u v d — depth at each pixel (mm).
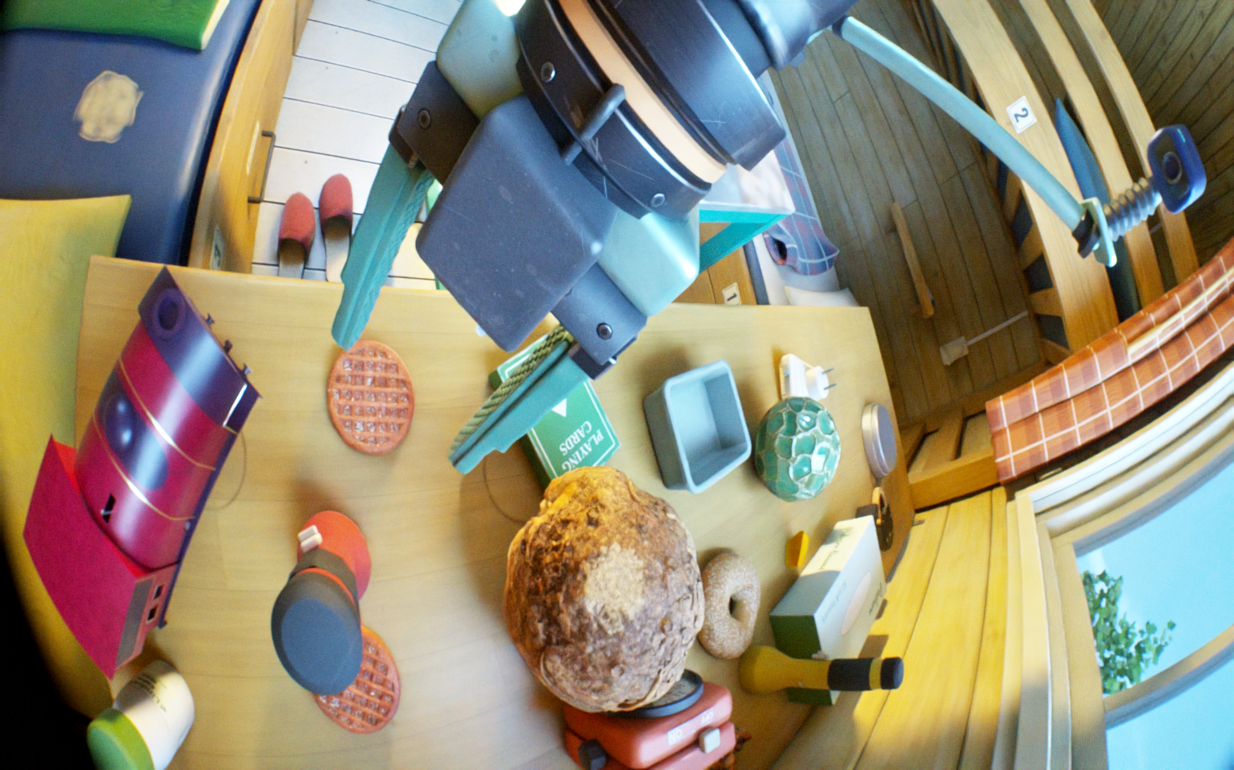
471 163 70
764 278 1327
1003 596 369
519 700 193
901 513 749
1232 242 222
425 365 238
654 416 347
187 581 75
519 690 196
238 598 98
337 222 790
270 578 119
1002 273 1380
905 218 1728
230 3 361
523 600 166
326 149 815
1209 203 497
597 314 108
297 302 183
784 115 2200
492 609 210
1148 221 850
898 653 400
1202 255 570
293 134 746
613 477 214
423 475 213
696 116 76
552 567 168
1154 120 743
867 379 805
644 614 163
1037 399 556
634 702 155
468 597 203
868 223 1865
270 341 163
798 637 348
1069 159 719
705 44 65
